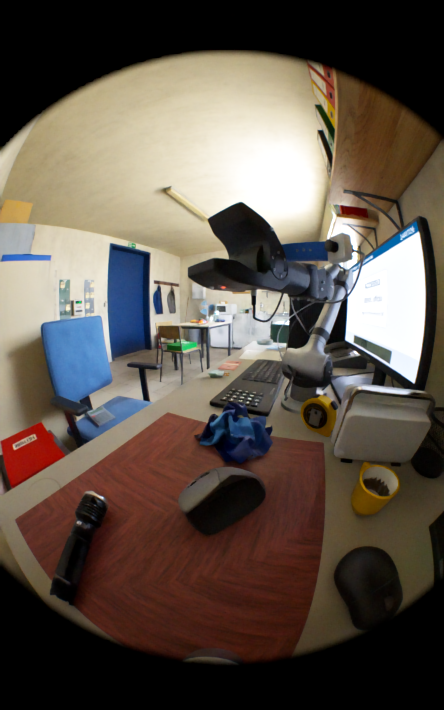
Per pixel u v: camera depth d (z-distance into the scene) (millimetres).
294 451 287
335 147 239
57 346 664
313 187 1613
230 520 161
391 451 201
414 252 191
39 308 639
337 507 164
